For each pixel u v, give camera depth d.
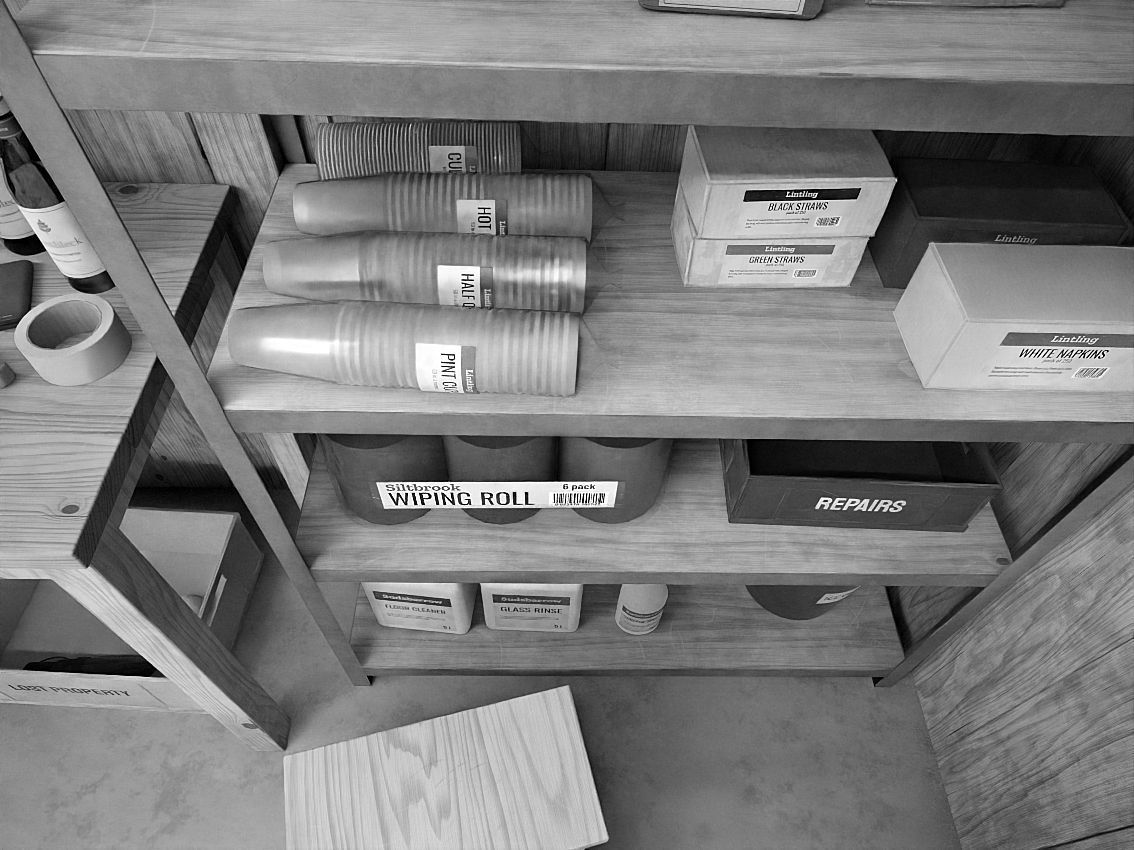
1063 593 1.114
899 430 0.835
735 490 1.131
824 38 0.539
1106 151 1.040
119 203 1.059
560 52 0.515
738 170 0.816
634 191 1.049
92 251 0.908
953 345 0.786
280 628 1.583
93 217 0.596
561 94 0.519
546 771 1.010
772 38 0.537
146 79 0.508
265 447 1.649
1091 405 0.840
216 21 0.525
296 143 1.039
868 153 0.844
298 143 1.039
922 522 1.143
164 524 1.559
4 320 0.896
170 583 1.617
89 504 0.769
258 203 1.139
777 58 0.520
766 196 0.818
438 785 0.995
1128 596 0.990
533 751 1.024
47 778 1.396
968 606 1.221
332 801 0.979
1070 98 0.524
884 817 1.403
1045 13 0.575
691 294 0.927
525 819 0.974
